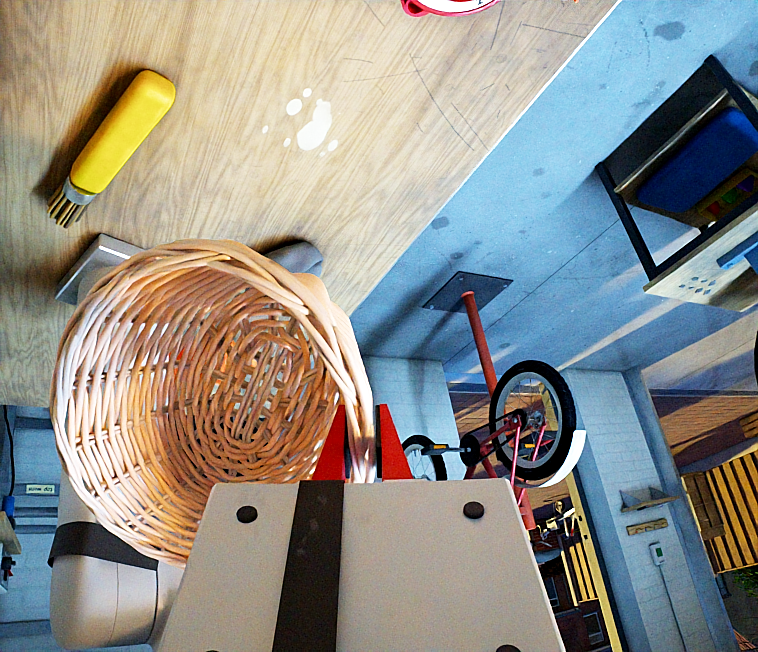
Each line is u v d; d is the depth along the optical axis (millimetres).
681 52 1519
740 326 3582
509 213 2086
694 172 1741
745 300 1869
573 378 3617
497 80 427
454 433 2942
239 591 133
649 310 3067
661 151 1678
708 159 1692
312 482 172
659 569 3090
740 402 5623
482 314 2756
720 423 6385
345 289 655
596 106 1672
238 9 340
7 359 662
